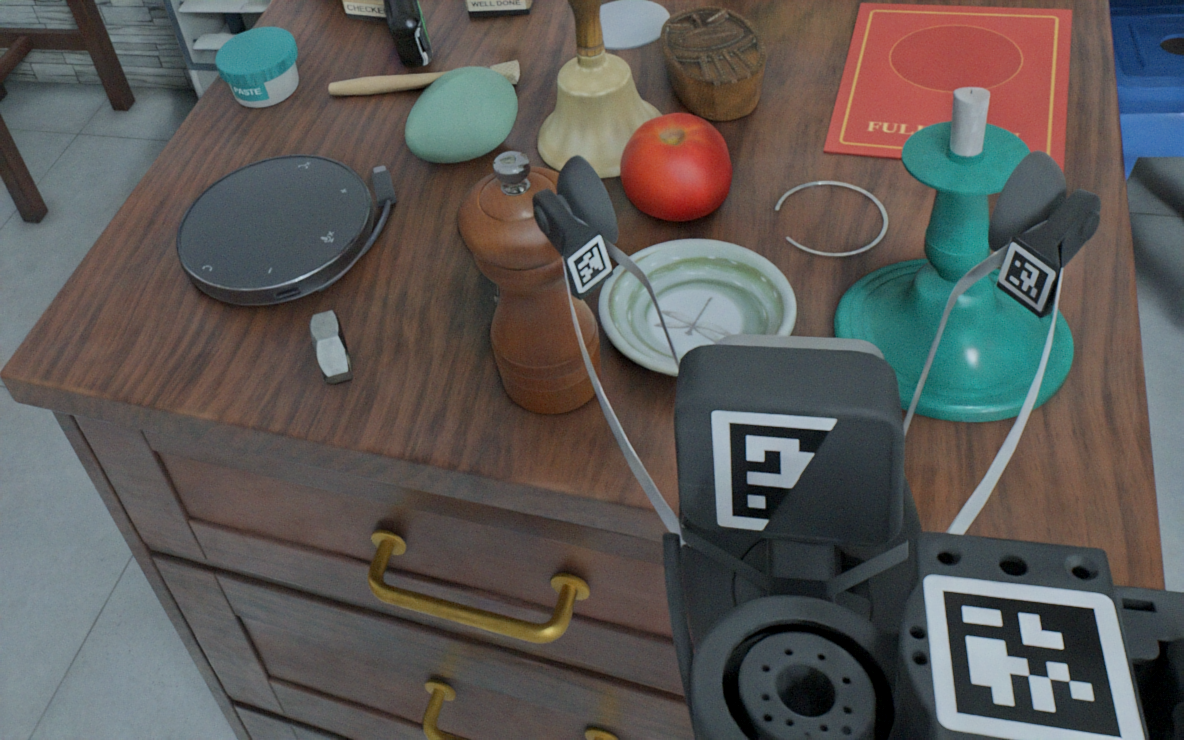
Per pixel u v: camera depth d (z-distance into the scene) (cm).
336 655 87.8
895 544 34.0
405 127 79.4
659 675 70.0
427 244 75.1
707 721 24.2
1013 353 56.6
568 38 88.3
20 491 168.0
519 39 89.9
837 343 31.5
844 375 30.1
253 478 76.0
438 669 81.4
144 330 75.8
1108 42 73.0
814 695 25.1
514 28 91.2
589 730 77.4
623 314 64.8
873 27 79.7
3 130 206.7
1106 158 66.0
